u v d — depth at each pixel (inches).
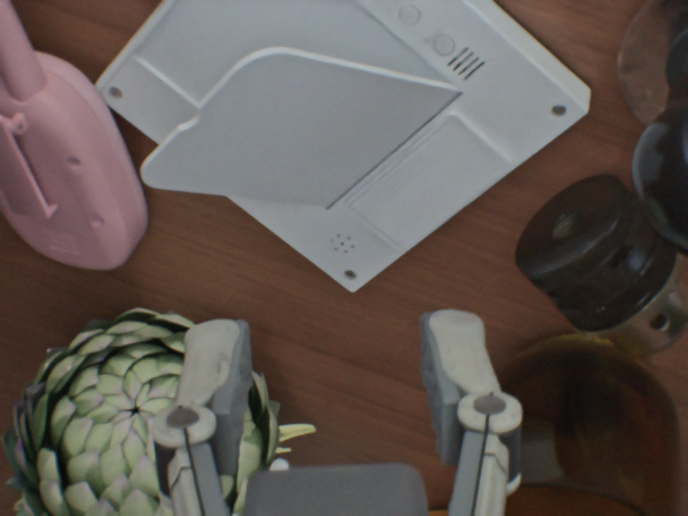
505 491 8.23
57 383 17.97
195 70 16.25
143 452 17.49
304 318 19.66
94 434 17.52
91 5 16.56
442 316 9.83
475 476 7.91
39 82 15.78
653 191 12.51
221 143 14.71
